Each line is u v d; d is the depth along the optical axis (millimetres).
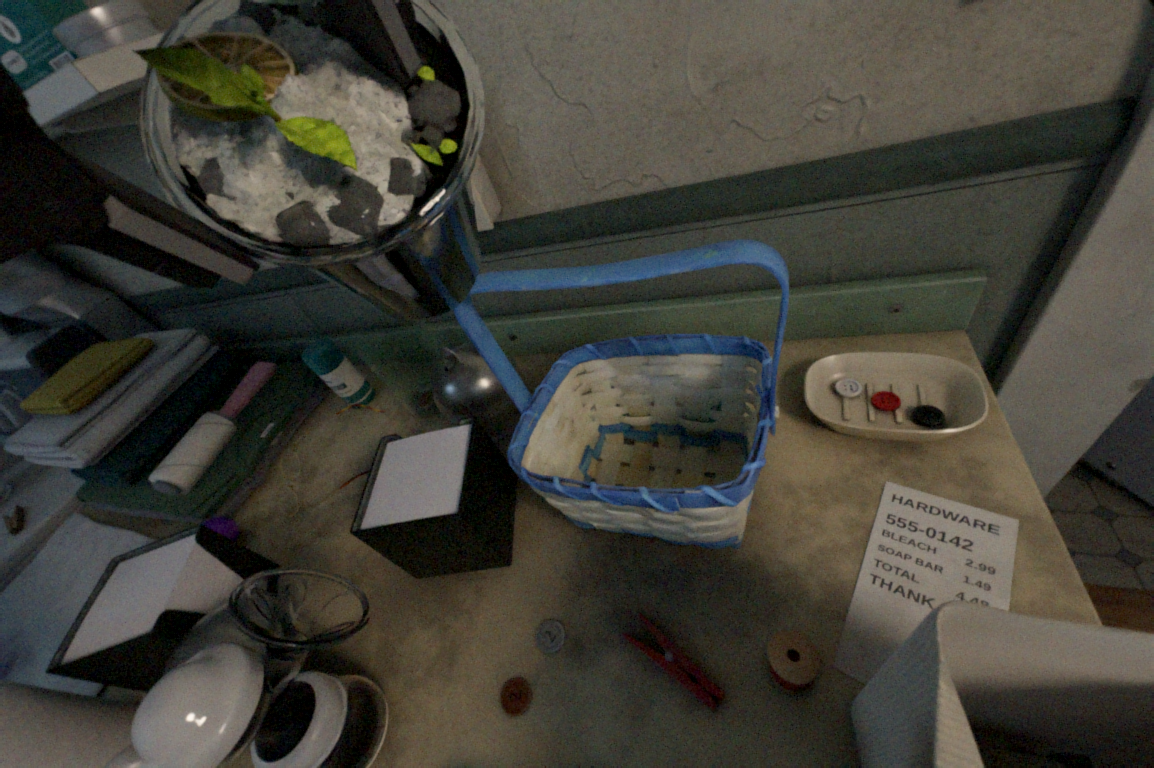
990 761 242
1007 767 238
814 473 375
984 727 245
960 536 312
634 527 337
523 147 411
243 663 260
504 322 569
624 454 445
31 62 363
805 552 337
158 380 633
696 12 309
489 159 428
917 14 285
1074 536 1008
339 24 120
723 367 367
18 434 603
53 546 652
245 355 798
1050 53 284
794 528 351
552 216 452
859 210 379
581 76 356
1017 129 311
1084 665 149
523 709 326
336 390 618
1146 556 949
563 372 408
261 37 126
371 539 369
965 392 365
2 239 79
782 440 405
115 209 88
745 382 364
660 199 411
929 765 167
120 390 605
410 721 346
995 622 137
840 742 264
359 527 370
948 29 286
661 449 431
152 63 104
